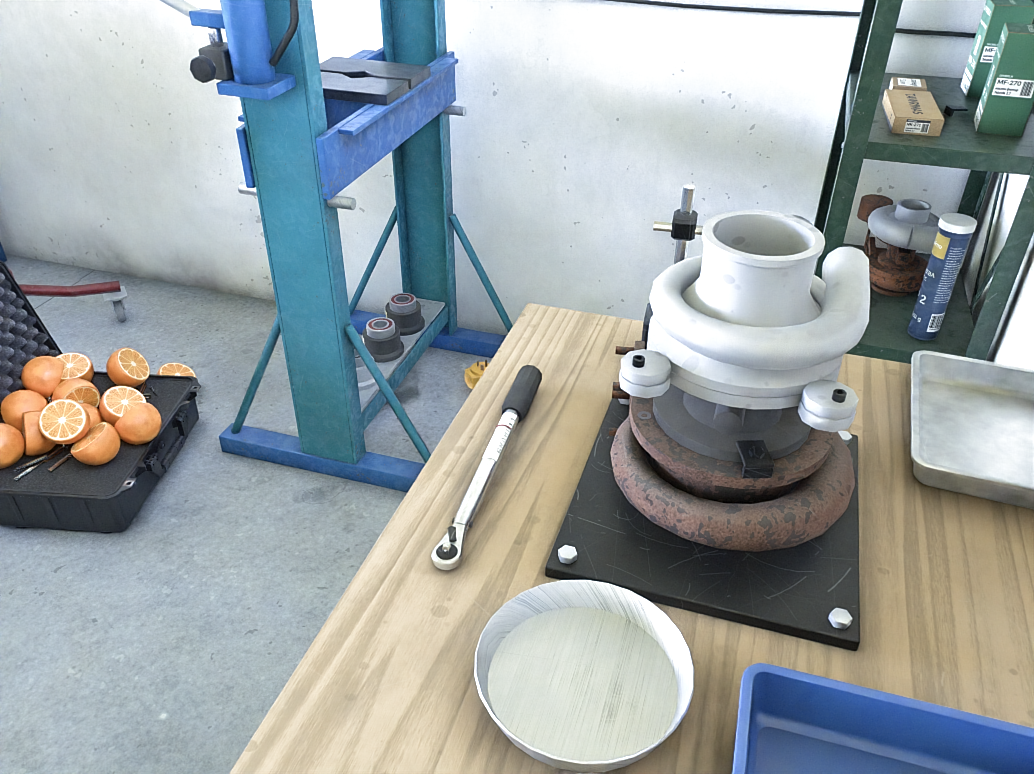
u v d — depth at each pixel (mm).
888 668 637
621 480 720
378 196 2500
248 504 2033
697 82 2069
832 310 624
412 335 2355
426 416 2322
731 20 1976
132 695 1611
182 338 2633
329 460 2091
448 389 2427
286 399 2379
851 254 692
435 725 594
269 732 589
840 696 572
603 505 759
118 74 2542
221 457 2173
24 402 1997
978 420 882
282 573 1858
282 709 604
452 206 2383
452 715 601
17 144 2797
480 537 742
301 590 1819
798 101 2026
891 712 566
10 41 2593
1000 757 559
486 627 622
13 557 1892
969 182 1873
